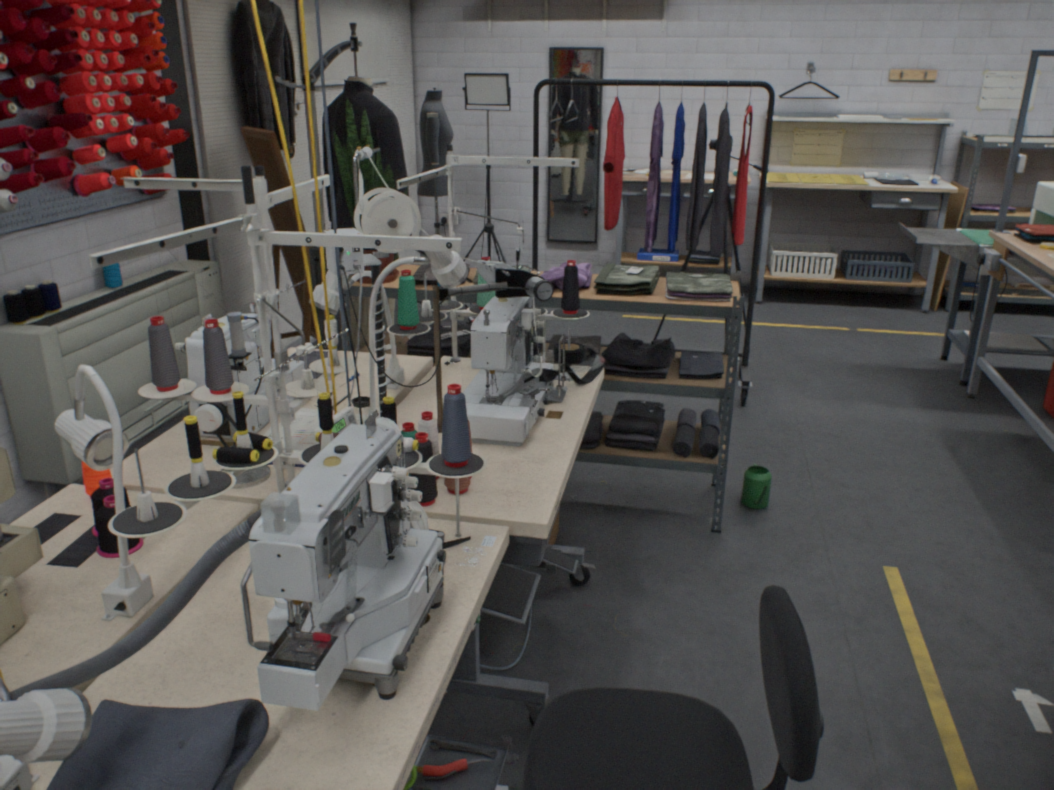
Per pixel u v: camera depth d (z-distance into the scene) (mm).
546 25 6620
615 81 4306
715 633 2754
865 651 2674
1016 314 6275
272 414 1788
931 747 2300
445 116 5571
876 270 6319
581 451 3345
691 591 2972
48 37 3025
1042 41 6021
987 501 3593
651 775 1554
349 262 2080
